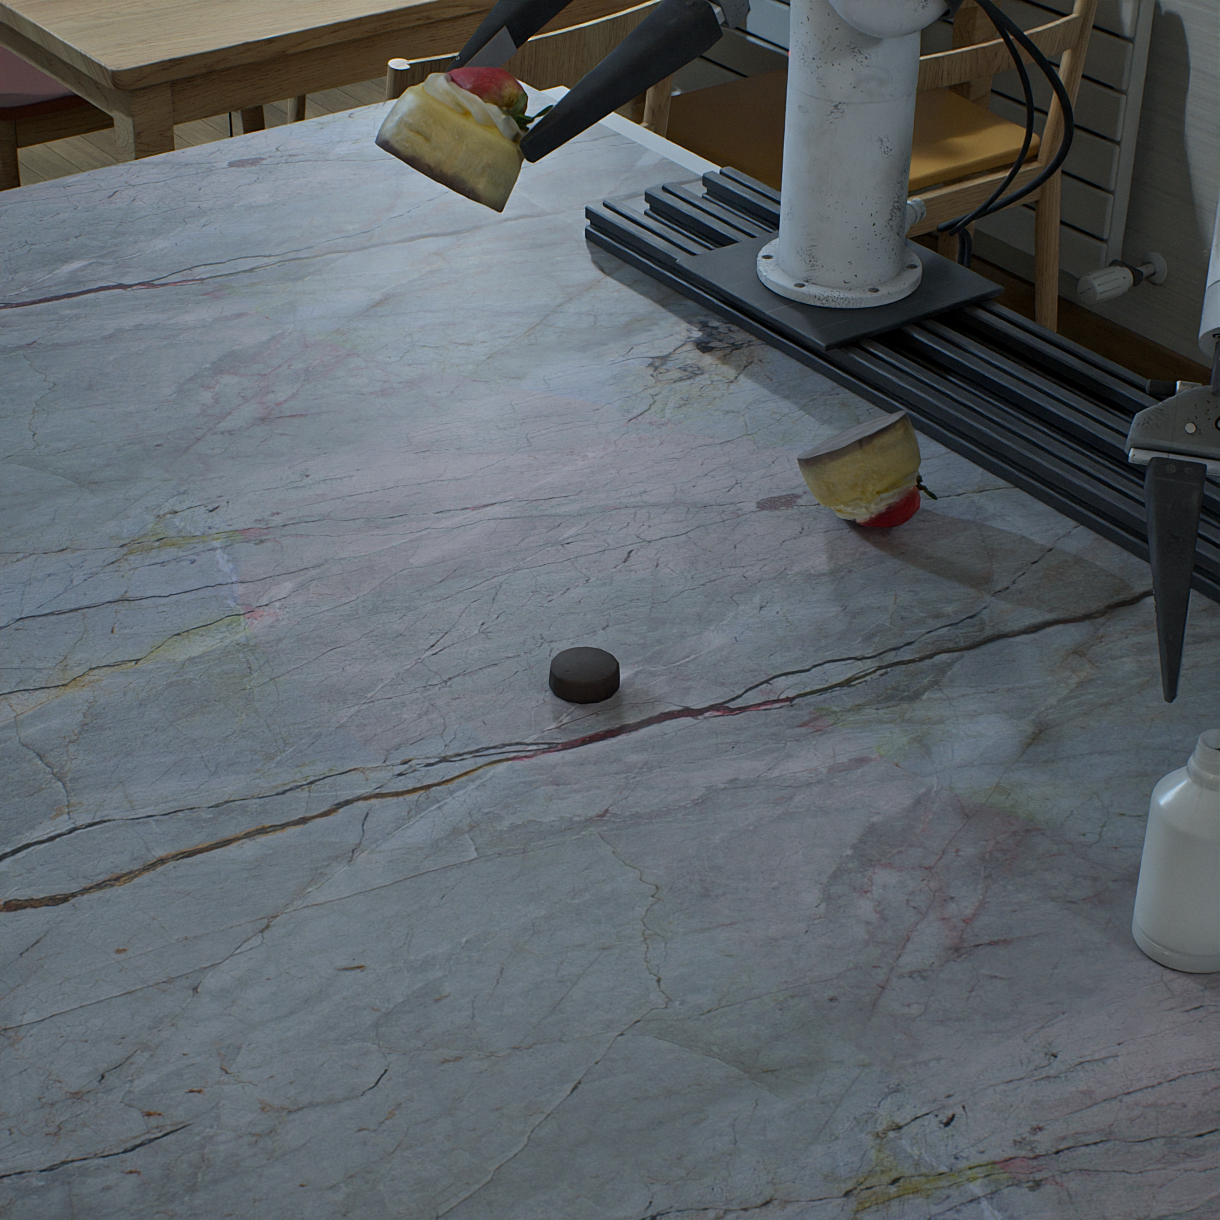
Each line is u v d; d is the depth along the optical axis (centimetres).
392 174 226.3
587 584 169.0
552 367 195.4
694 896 141.6
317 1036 131.5
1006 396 188.0
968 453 183.8
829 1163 124.5
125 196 221.1
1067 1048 131.8
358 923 139.2
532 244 214.3
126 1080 128.5
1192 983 136.2
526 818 147.4
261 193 222.2
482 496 178.6
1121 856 145.4
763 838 146.2
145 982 134.8
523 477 181.0
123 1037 131.2
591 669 157.6
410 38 305.6
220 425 186.6
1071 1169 124.5
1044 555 173.2
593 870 143.4
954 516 177.4
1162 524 138.3
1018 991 135.4
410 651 161.9
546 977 135.7
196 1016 132.6
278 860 143.7
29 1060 129.7
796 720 156.2
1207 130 363.0
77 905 140.1
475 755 152.5
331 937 138.1
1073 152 374.3
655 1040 131.7
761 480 181.2
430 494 178.7
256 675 159.3
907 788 150.5
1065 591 169.3
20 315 201.2
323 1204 121.6
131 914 139.5
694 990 135.0
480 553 172.1
